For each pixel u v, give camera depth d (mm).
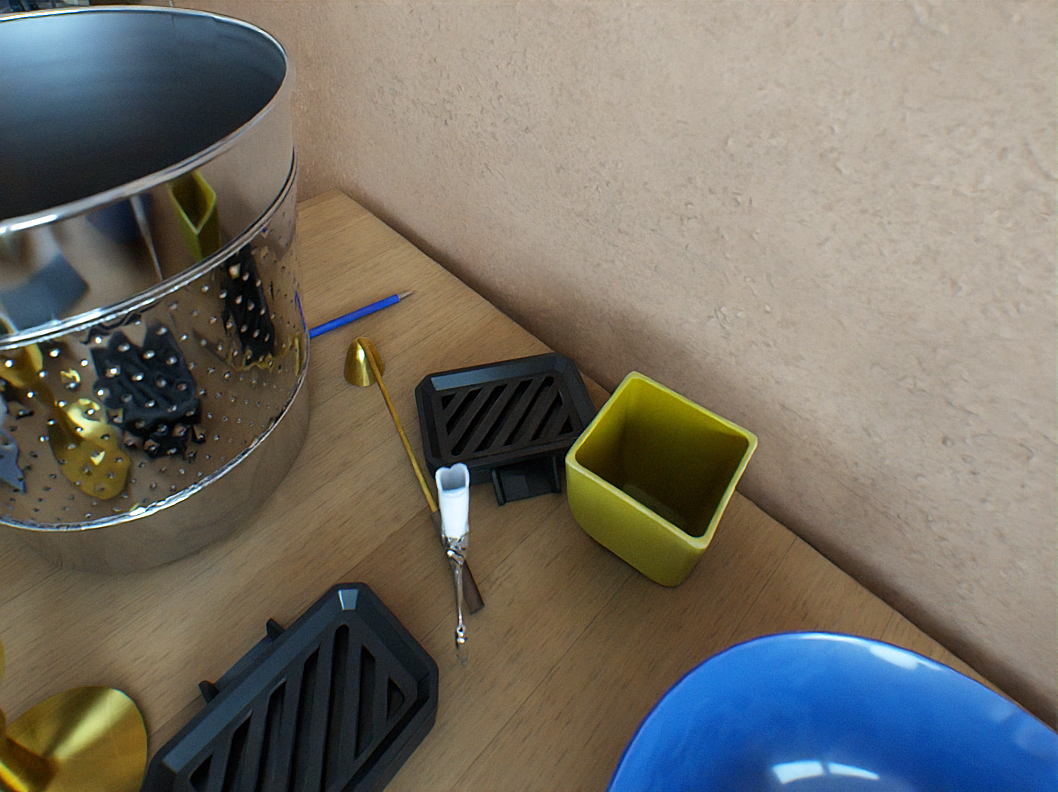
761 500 477
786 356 410
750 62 352
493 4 483
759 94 355
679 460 427
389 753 307
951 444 352
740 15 346
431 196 661
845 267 357
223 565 400
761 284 403
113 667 354
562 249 536
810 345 394
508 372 508
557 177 506
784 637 285
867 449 392
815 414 411
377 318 582
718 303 435
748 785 299
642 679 356
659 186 433
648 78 406
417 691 334
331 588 367
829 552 448
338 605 365
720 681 283
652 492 442
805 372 404
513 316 634
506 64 499
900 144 312
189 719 336
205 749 313
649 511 343
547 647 368
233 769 313
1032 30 259
